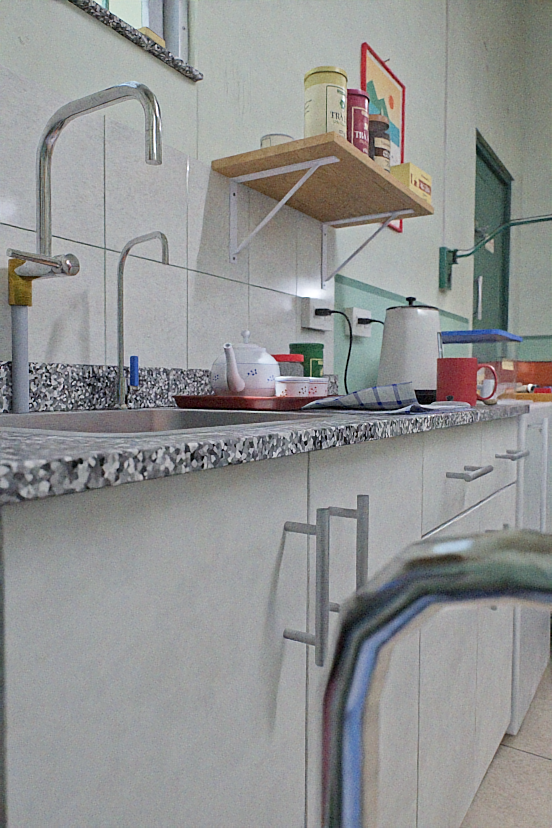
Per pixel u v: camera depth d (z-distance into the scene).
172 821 0.445
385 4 1.895
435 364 1.357
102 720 0.387
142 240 0.887
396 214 1.486
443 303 2.455
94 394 0.960
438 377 1.260
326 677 0.232
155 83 1.076
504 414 1.192
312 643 0.551
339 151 1.107
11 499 0.301
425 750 0.924
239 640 0.510
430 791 0.950
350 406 0.922
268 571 0.544
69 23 0.921
